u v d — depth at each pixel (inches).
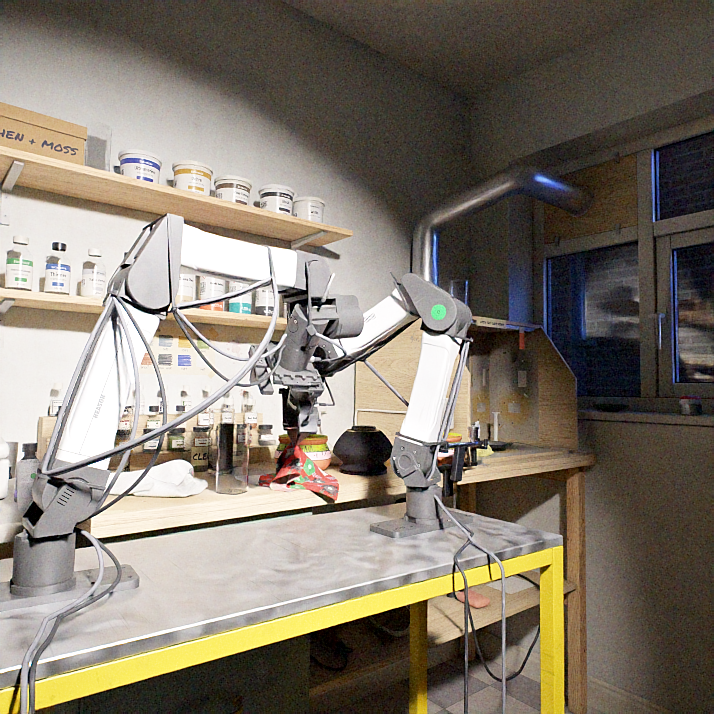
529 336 84.37
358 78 83.16
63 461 24.92
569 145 86.29
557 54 86.09
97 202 59.35
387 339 42.77
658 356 79.89
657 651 71.43
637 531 74.03
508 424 86.49
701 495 68.42
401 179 88.04
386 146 86.26
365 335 40.97
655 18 75.43
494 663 88.93
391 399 73.37
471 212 82.38
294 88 75.84
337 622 26.42
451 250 94.93
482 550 32.94
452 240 95.19
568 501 77.37
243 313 64.48
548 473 80.44
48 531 24.18
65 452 25.05
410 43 83.86
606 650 76.43
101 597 23.53
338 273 79.42
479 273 96.30
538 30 80.42
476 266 96.88
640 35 76.88
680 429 70.60
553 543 36.26
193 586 26.60
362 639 58.07
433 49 85.26
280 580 27.60
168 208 61.04
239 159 70.17
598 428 78.79
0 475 40.50
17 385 54.10
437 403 38.29
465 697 29.27
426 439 38.03
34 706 18.04
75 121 58.27
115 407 26.72
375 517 41.35
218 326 67.54
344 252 80.25
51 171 50.87
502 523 40.04
